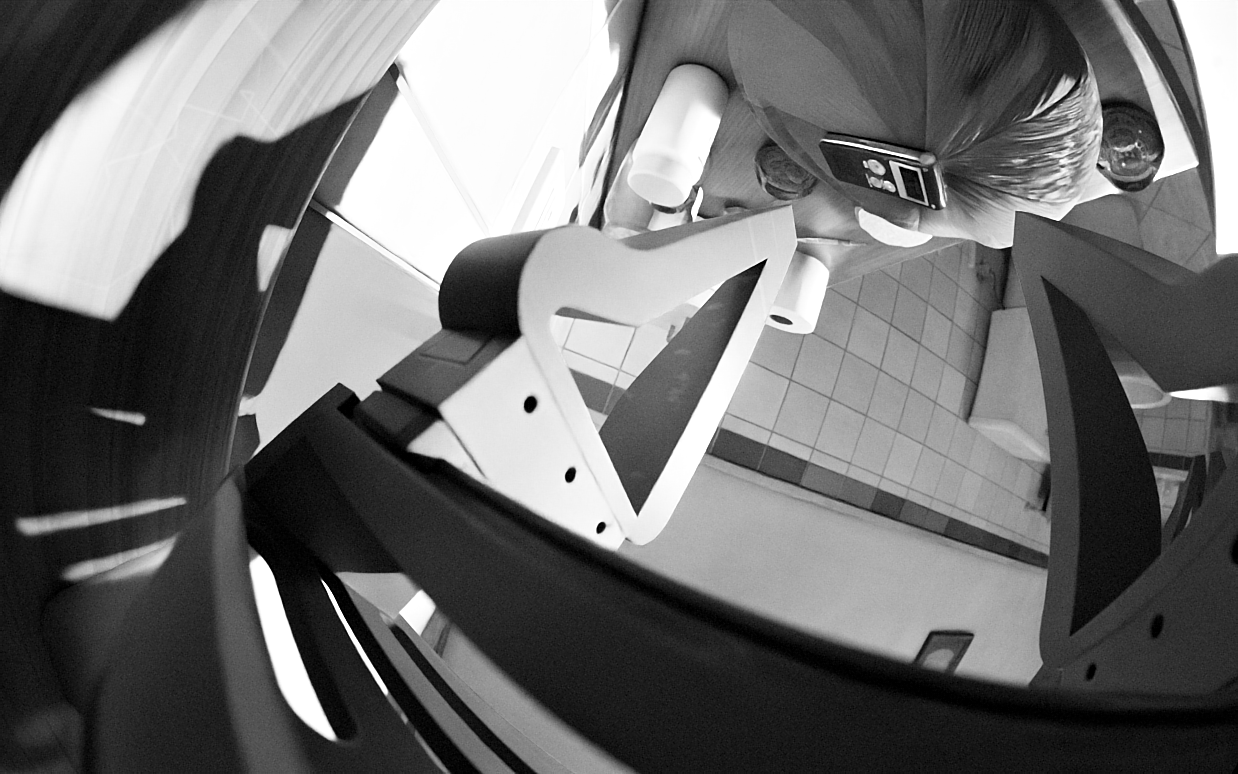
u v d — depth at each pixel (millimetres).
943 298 981
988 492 1007
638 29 284
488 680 901
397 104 76
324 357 92
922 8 104
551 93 175
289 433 51
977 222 202
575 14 144
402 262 120
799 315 555
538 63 140
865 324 956
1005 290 953
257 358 66
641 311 55
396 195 96
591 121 294
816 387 946
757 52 216
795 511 955
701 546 937
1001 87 106
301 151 50
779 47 198
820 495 938
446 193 125
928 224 246
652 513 67
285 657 113
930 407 977
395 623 58
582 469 53
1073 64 66
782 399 939
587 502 55
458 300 50
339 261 84
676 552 933
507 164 168
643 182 313
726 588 943
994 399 881
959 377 987
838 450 952
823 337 947
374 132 74
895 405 966
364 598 55
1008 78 100
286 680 114
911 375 970
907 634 997
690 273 61
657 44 287
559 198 272
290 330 75
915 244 380
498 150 150
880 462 963
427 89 84
